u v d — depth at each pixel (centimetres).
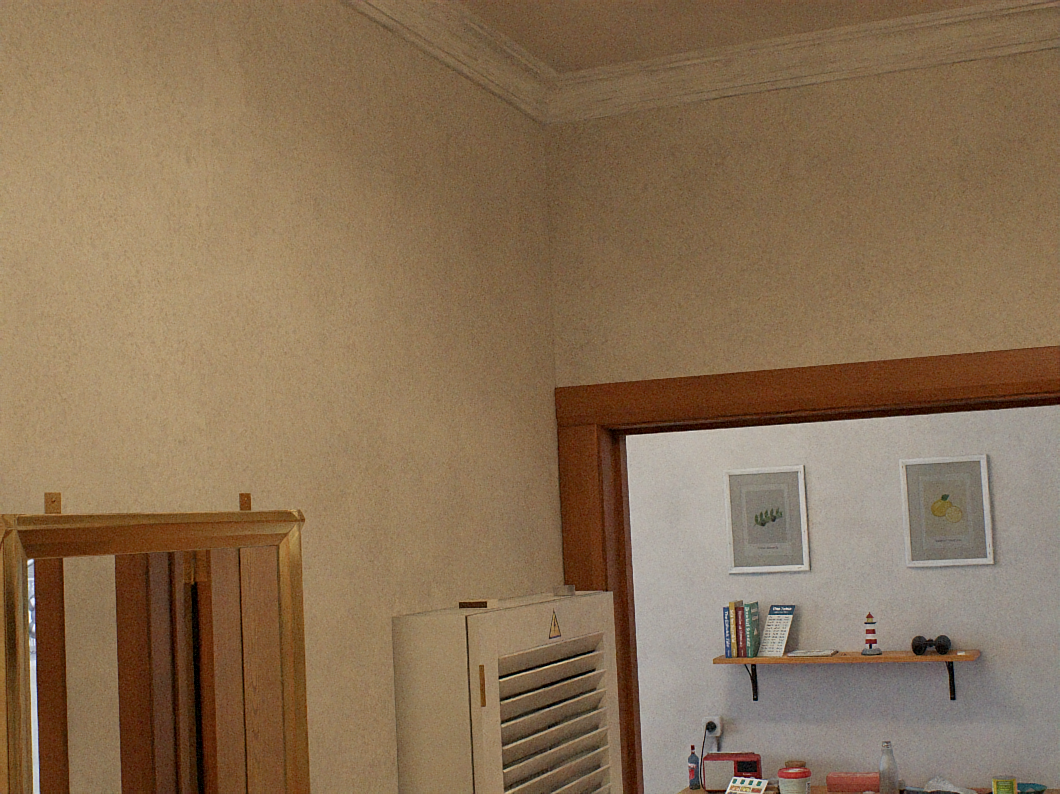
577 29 262.0
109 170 166.4
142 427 168.5
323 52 214.2
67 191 159.4
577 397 286.8
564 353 290.1
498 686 220.0
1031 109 259.5
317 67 212.3
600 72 284.2
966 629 512.6
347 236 216.8
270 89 199.9
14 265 150.9
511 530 264.6
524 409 274.5
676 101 283.4
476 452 253.2
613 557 287.6
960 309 262.0
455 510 243.7
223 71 189.5
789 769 498.8
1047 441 506.3
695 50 276.9
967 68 264.1
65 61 160.6
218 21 189.3
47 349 154.6
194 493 176.9
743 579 543.6
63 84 160.0
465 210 256.6
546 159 294.1
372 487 218.0
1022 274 258.4
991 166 261.5
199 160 183.1
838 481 532.7
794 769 498.3
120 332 166.1
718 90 280.4
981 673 509.8
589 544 284.0
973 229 262.0
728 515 545.3
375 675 214.5
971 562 511.5
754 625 529.3
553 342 290.9
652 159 285.7
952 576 515.5
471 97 262.7
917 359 262.8
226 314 186.1
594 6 250.6
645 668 555.6
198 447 178.4
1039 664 502.7
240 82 193.1
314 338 205.8
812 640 532.6
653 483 558.9
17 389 149.9
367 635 213.2
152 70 175.3
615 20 258.2
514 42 267.0
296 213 203.8
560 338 290.6
